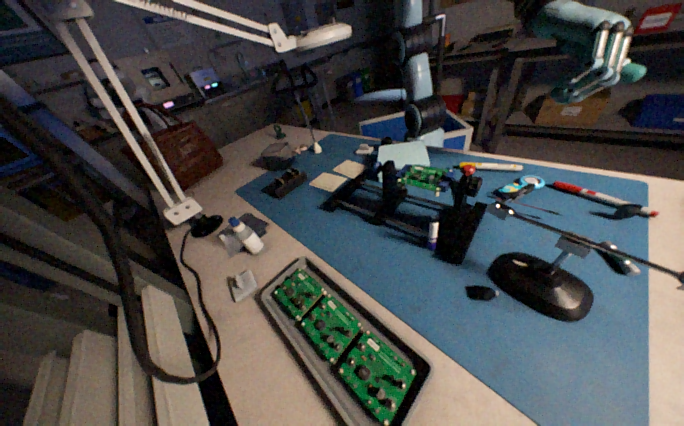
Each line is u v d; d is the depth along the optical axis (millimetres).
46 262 242
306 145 851
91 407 231
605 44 290
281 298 335
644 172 1370
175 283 1552
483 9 1813
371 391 230
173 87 2361
